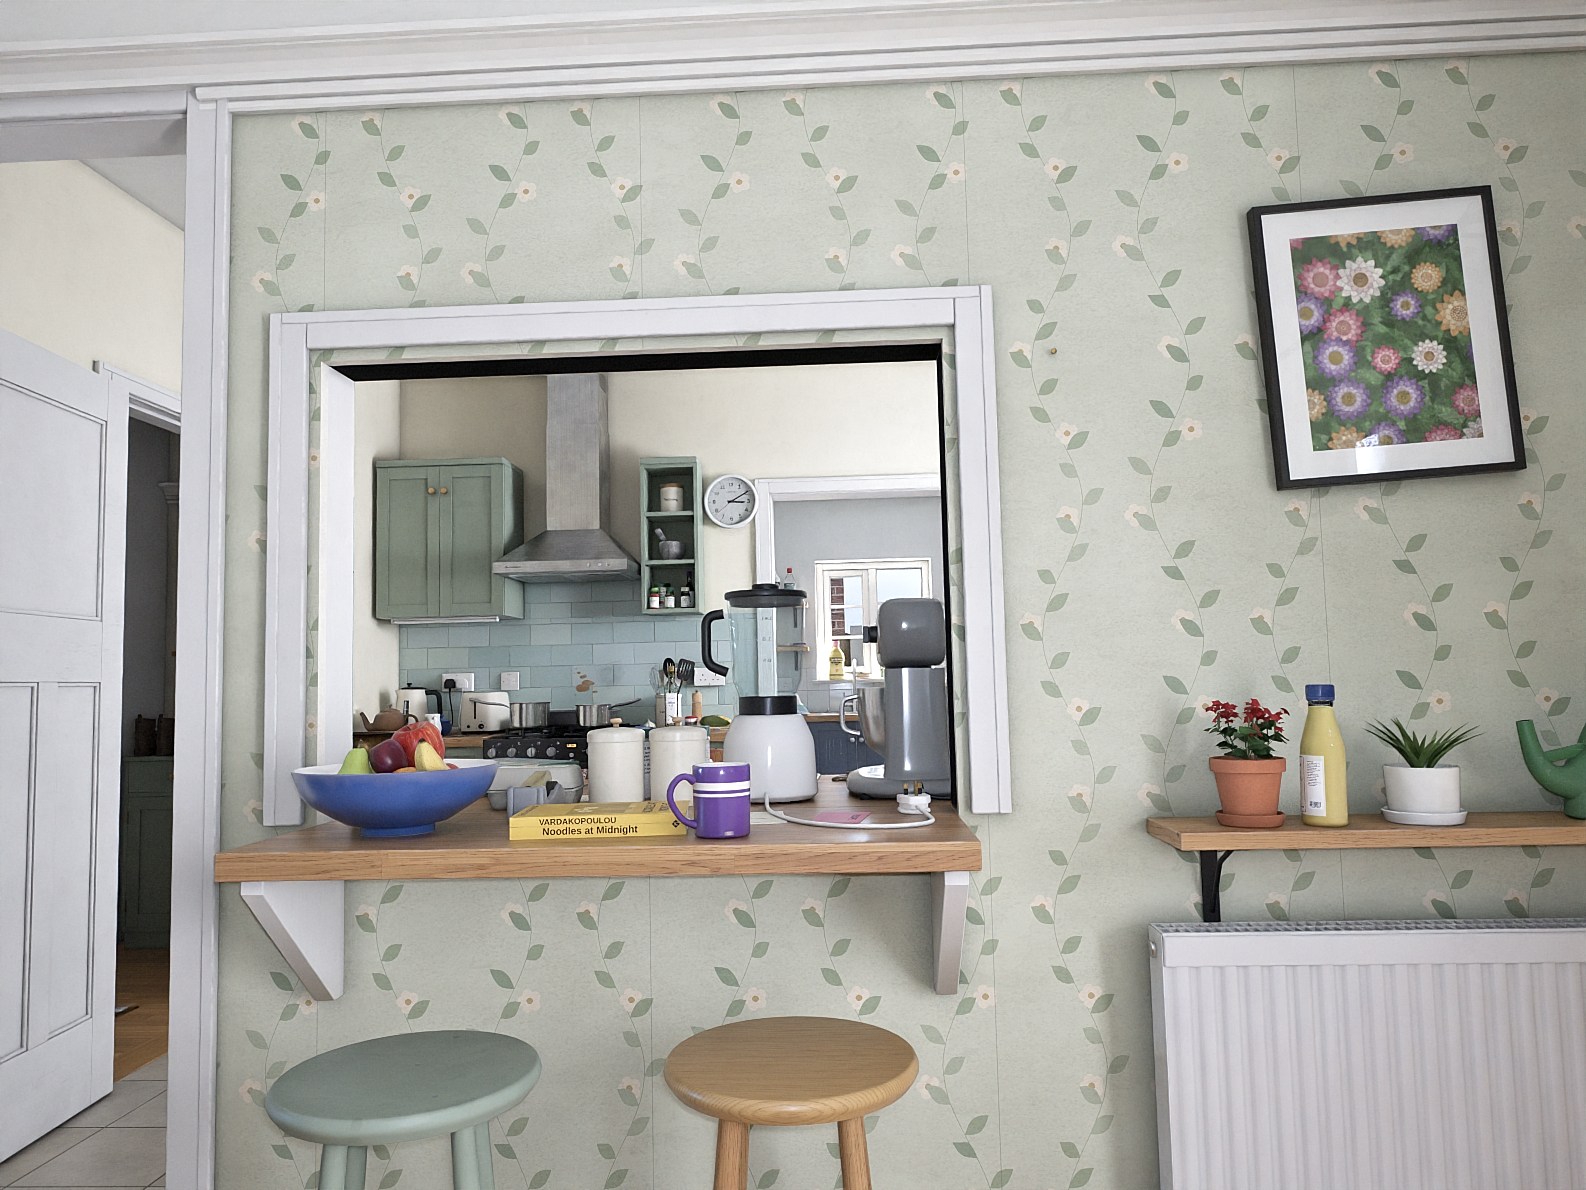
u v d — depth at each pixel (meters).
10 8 1.832
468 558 5.001
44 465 2.849
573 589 5.278
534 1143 1.651
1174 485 1.678
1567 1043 1.502
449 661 5.281
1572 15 1.671
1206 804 1.640
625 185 1.757
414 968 1.679
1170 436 1.684
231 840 1.708
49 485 2.868
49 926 2.814
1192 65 1.715
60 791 2.888
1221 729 1.647
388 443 5.241
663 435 5.318
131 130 1.838
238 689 1.726
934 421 5.258
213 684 1.710
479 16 1.790
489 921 1.679
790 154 1.747
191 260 1.767
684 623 5.240
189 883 1.690
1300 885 1.625
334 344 1.744
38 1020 2.764
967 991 1.637
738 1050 1.420
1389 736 1.559
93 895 3.011
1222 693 1.651
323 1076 1.357
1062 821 1.649
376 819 1.504
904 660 1.904
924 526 7.560
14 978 2.694
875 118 1.745
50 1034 2.817
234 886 1.702
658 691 5.221
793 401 5.299
